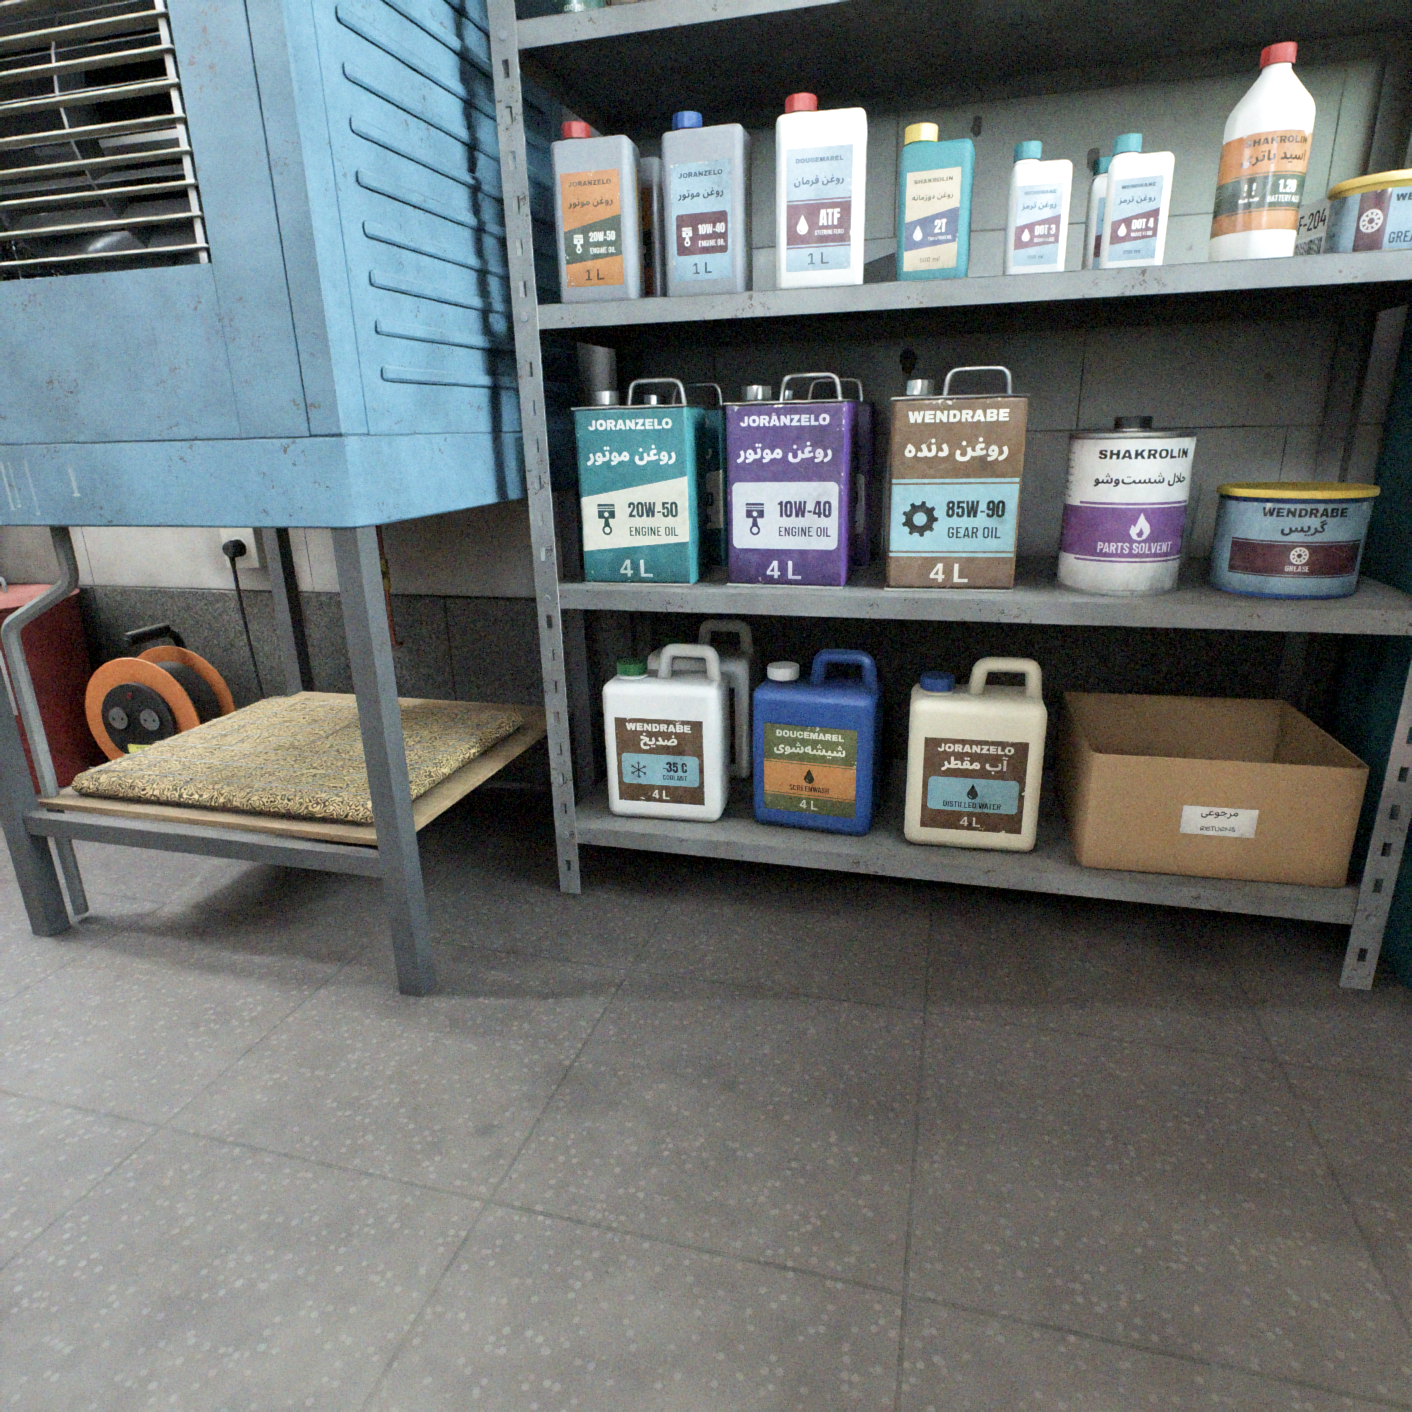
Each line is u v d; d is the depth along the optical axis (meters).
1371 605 1.052
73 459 1.077
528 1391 0.701
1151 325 1.363
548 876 1.507
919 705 1.254
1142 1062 1.040
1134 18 1.124
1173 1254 0.801
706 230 1.149
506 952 1.291
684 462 1.238
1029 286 1.029
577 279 1.200
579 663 1.670
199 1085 1.041
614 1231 0.838
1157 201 1.021
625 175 1.150
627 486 1.266
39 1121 0.992
